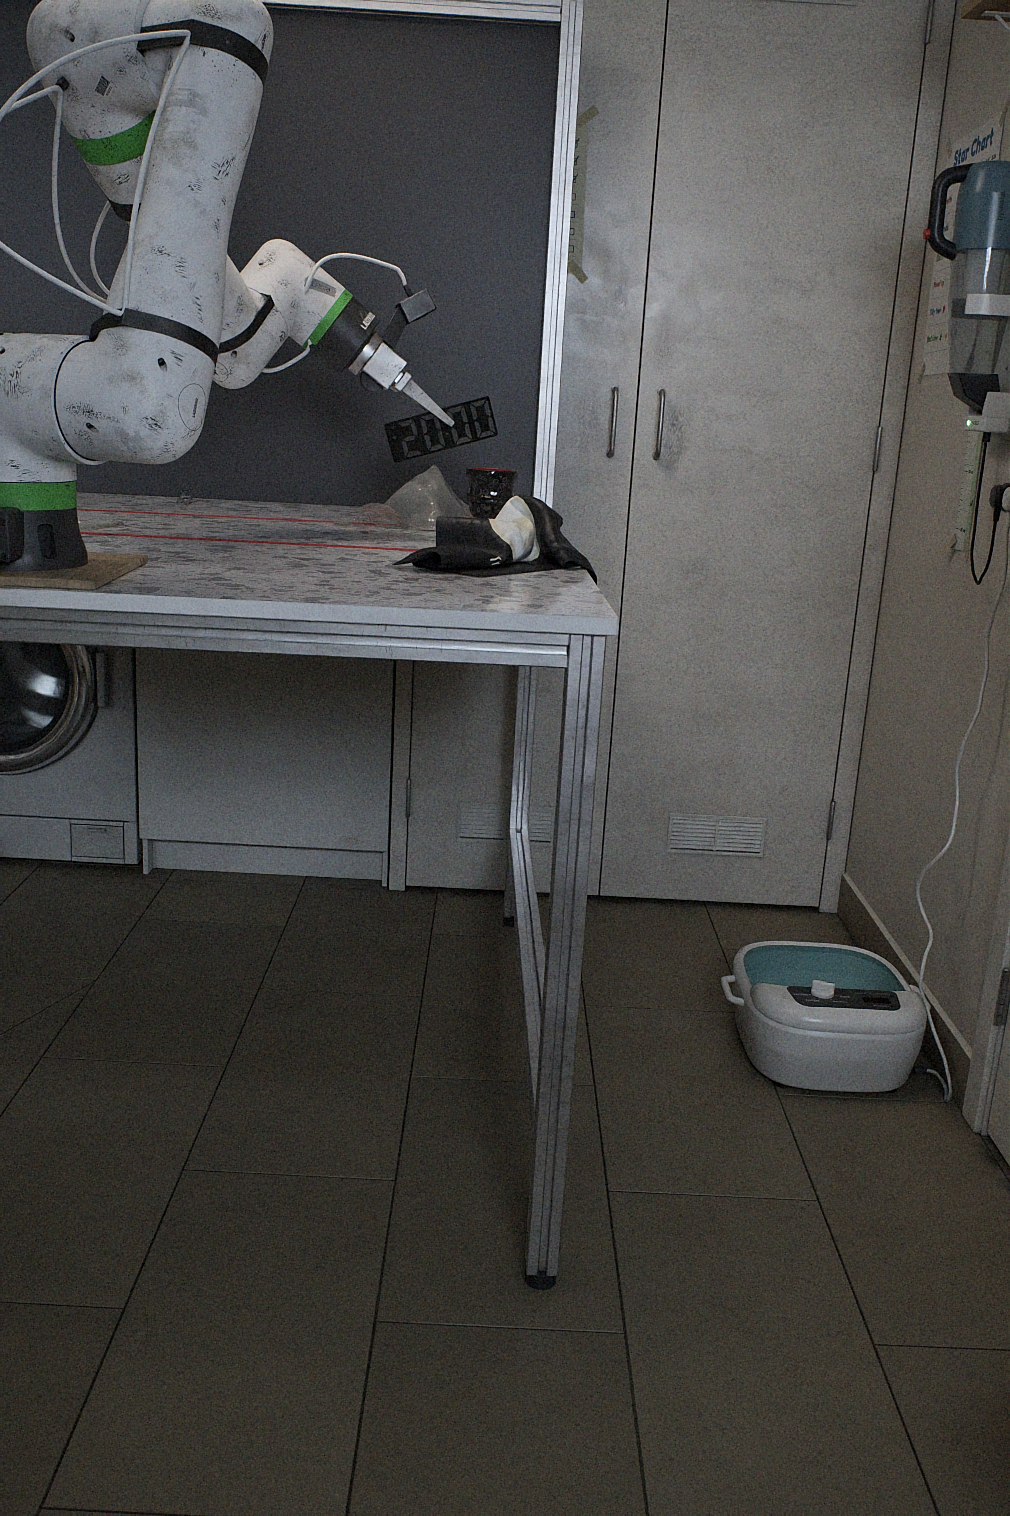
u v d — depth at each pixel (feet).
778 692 9.387
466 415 6.509
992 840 6.940
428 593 5.025
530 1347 5.143
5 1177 6.037
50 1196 5.917
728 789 9.583
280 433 8.457
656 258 8.608
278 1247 5.659
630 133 8.405
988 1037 6.746
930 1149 6.704
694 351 8.764
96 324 4.602
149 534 6.426
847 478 8.984
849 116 8.372
